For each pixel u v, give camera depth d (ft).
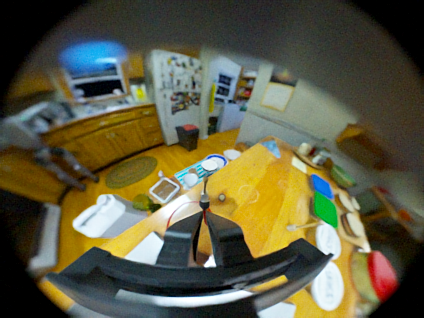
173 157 4.492
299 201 0.827
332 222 0.482
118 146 2.979
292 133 2.561
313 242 0.395
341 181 1.040
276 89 2.052
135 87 2.617
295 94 1.802
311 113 1.808
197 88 3.703
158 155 4.437
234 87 7.823
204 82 3.531
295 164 1.467
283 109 2.302
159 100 2.930
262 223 0.629
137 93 2.846
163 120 3.744
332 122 1.492
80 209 1.326
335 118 1.379
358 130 0.841
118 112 2.237
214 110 5.732
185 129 3.979
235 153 2.992
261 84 2.243
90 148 1.965
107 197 0.605
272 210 0.732
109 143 2.570
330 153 1.890
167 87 2.736
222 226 0.189
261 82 2.195
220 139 6.860
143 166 3.634
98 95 1.911
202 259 0.382
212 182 0.918
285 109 2.292
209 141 6.353
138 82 2.766
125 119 2.597
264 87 2.256
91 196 1.842
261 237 0.532
